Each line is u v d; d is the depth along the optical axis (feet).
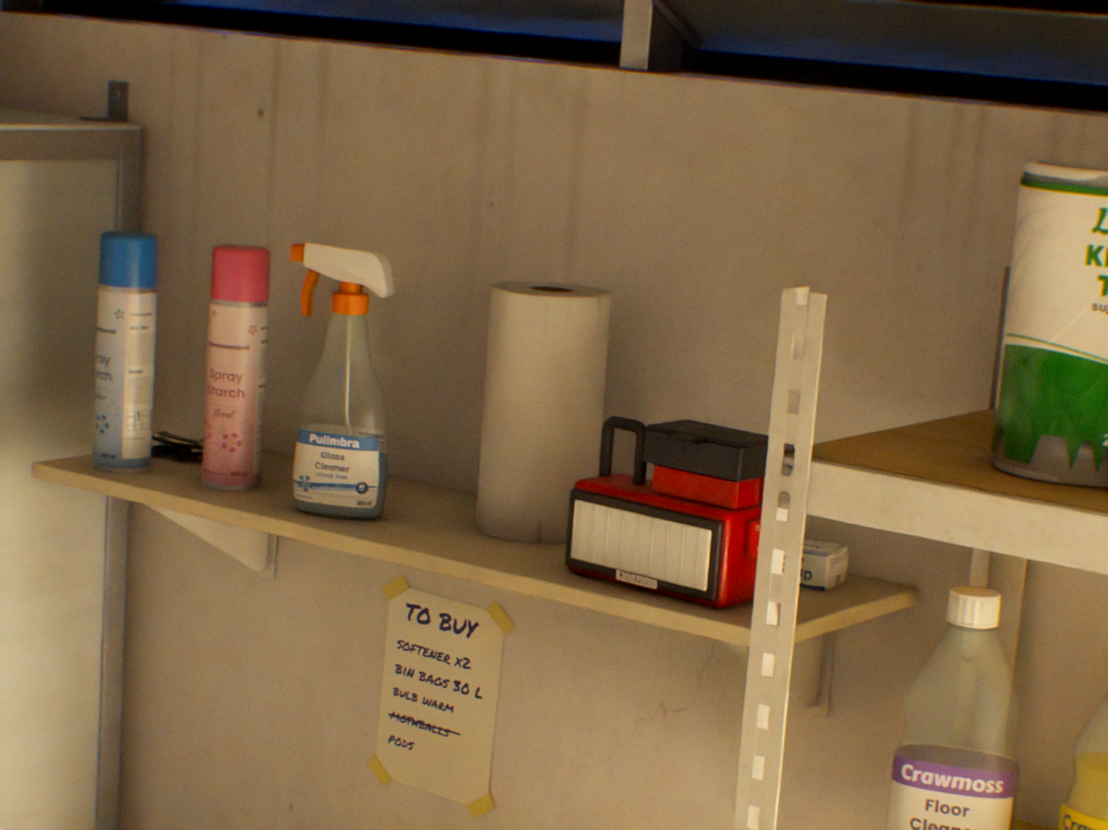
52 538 8.940
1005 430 6.015
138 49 8.935
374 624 8.682
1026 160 7.083
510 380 7.573
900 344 7.387
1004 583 7.245
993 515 5.796
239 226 8.780
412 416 8.460
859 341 7.462
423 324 8.380
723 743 7.933
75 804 9.287
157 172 8.964
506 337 7.560
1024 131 7.075
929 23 7.329
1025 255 5.923
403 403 8.475
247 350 8.009
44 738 9.092
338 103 8.455
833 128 7.414
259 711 9.045
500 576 7.262
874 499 5.967
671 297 7.814
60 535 8.970
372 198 8.429
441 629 8.509
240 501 7.936
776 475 6.102
